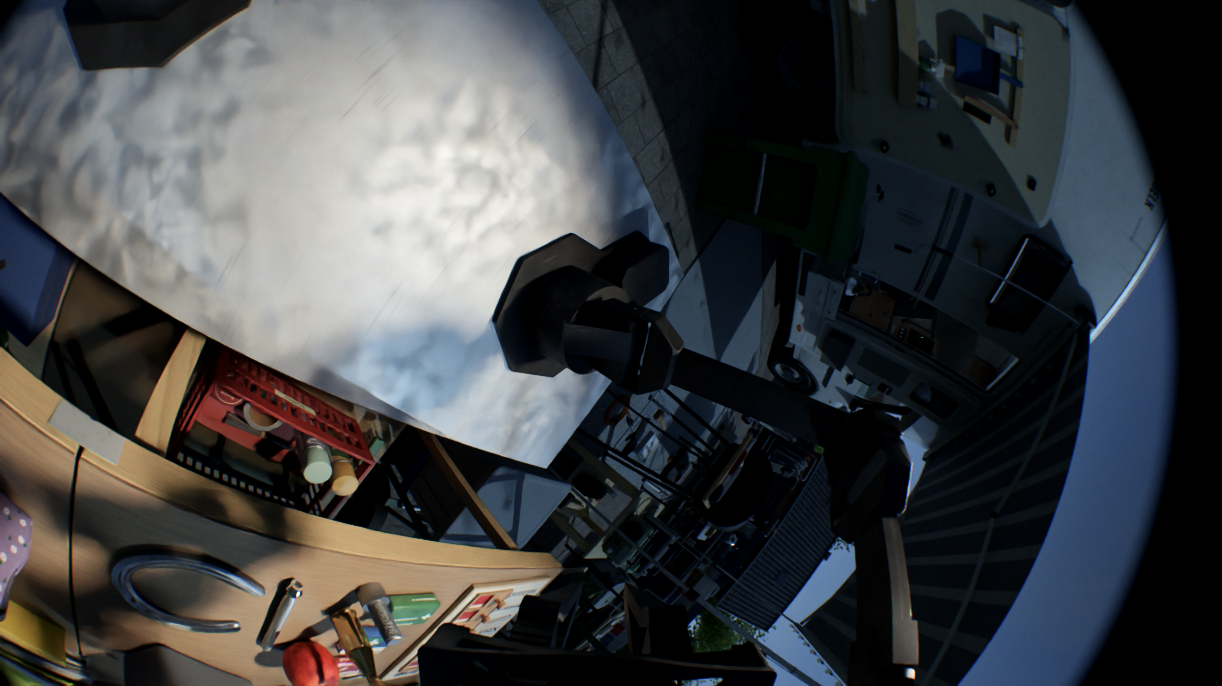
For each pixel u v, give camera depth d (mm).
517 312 454
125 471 112
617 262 503
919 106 758
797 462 5311
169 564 131
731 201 1560
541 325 443
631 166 477
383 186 292
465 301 409
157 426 183
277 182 228
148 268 172
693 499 1418
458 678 106
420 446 1031
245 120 184
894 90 820
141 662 92
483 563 420
